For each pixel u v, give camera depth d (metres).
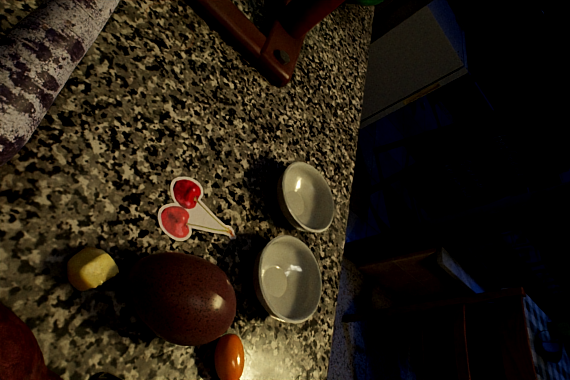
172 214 0.292
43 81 0.199
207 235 0.310
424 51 1.751
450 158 2.150
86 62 0.282
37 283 0.216
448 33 1.730
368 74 1.921
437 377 1.435
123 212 0.266
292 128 0.445
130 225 0.266
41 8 0.201
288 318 0.304
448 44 1.696
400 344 2.141
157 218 0.283
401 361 2.095
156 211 0.284
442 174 2.228
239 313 0.308
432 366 1.435
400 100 1.992
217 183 0.335
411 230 1.752
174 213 0.294
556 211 1.386
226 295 0.237
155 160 0.298
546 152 2.031
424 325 1.521
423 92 1.923
